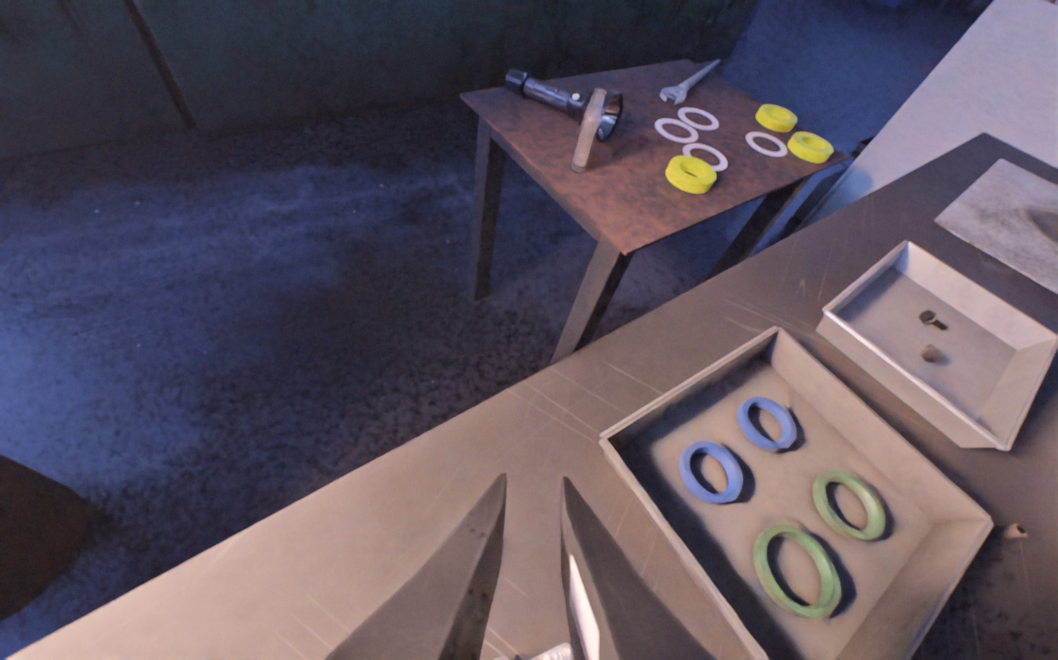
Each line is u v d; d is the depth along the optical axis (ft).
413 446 0.769
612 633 0.204
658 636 0.204
